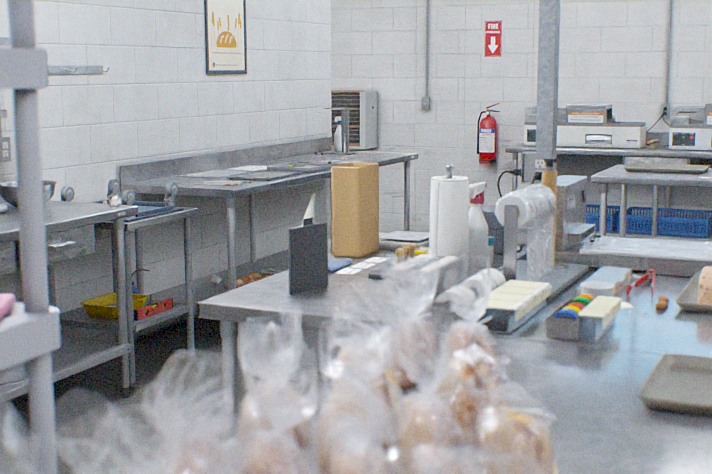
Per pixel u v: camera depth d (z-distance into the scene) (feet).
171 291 19.731
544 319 8.575
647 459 5.502
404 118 30.817
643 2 27.550
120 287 15.729
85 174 17.891
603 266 10.599
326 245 9.864
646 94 27.851
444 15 29.862
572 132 26.900
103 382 16.804
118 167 18.697
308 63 25.046
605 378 6.940
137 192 18.557
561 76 28.722
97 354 15.383
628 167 20.949
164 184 18.608
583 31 28.303
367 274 10.480
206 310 9.225
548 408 6.332
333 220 11.446
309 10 24.925
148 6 19.204
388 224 31.504
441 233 10.221
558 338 7.971
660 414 6.215
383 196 31.455
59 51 17.111
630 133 26.297
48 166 17.042
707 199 27.585
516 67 29.208
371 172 11.516
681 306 8.831
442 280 9.480
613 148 26.537
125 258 16.165
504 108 29.518
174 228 20.397
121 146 18.738
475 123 29.934
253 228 22.547
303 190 25.216
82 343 16.005
